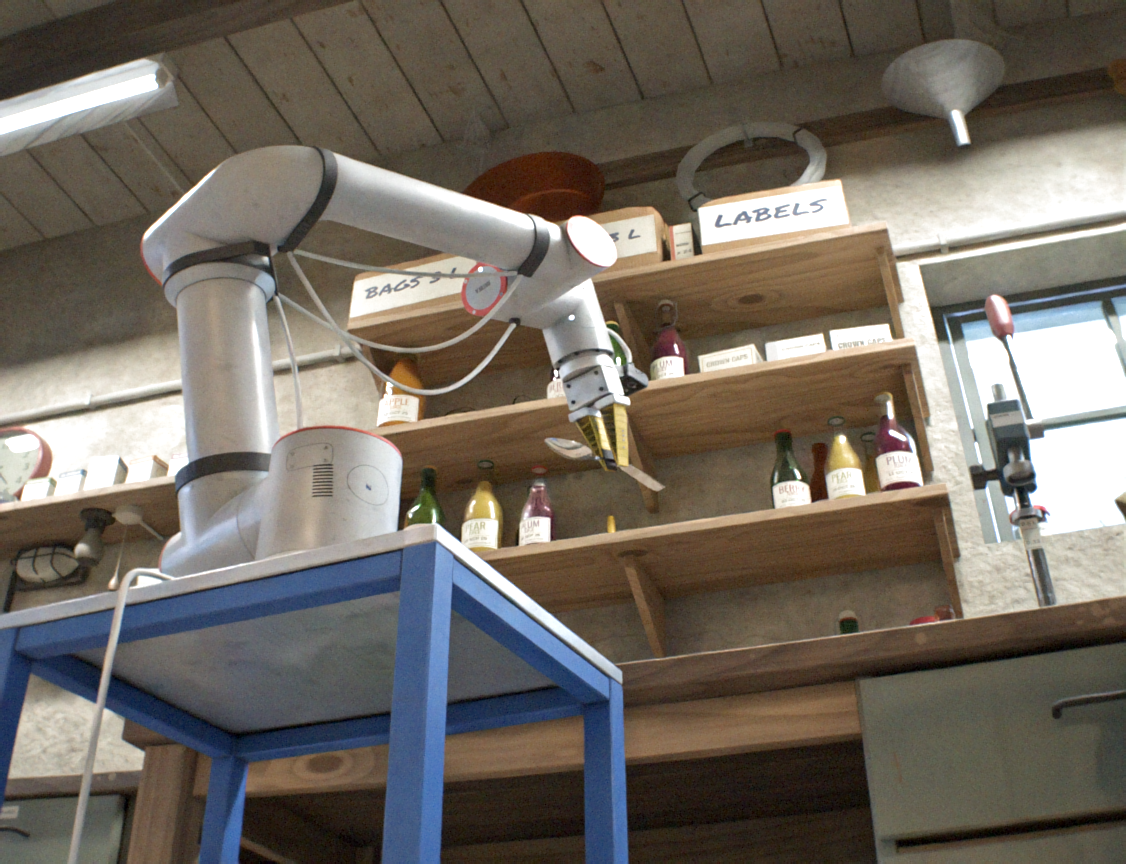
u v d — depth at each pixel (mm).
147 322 3181
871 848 1864
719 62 3046
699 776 1762
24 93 2857
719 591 2280
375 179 1415
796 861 1884
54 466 2966
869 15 2921
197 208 1389
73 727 2496
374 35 2965
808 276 2473
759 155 2887
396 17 2922
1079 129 2693
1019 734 1346
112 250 3411
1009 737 1347
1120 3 2869
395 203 1433
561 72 3071
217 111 3154
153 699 1168
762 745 1461
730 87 3088
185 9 2713
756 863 1900
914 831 1316
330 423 2791
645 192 2946
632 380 1794
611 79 3091
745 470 2417
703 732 1486
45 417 3080
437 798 816
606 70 3066
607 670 1128
